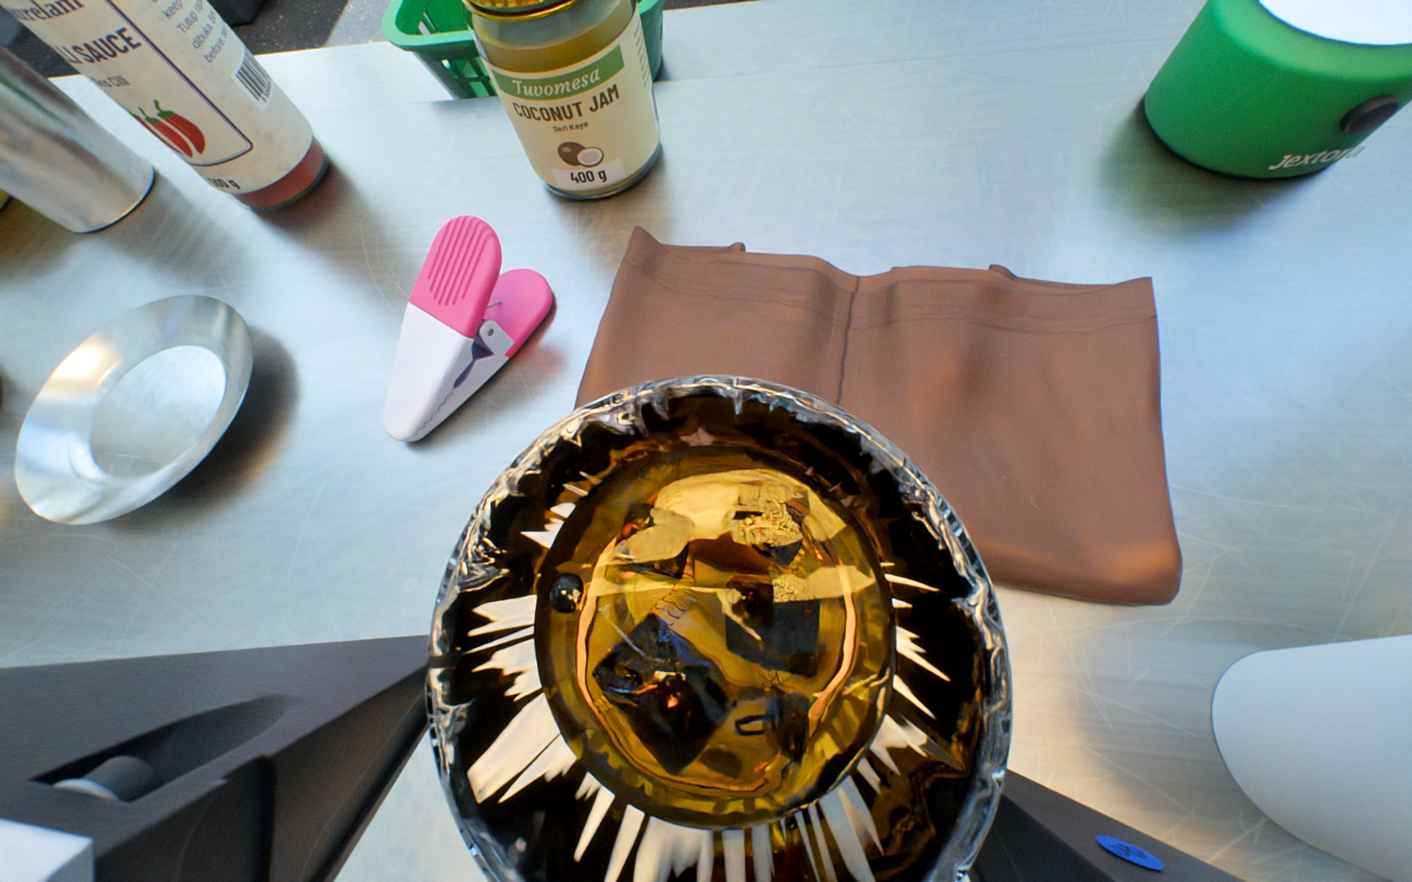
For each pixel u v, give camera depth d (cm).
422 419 24.0
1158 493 18.0
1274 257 22.5
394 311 28.6
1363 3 18.6
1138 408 19.4
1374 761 12.0
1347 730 12.6
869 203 26.8
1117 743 16.9
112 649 23.3
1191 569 18.5
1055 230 24.6
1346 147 22.3
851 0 38.5
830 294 24.0
